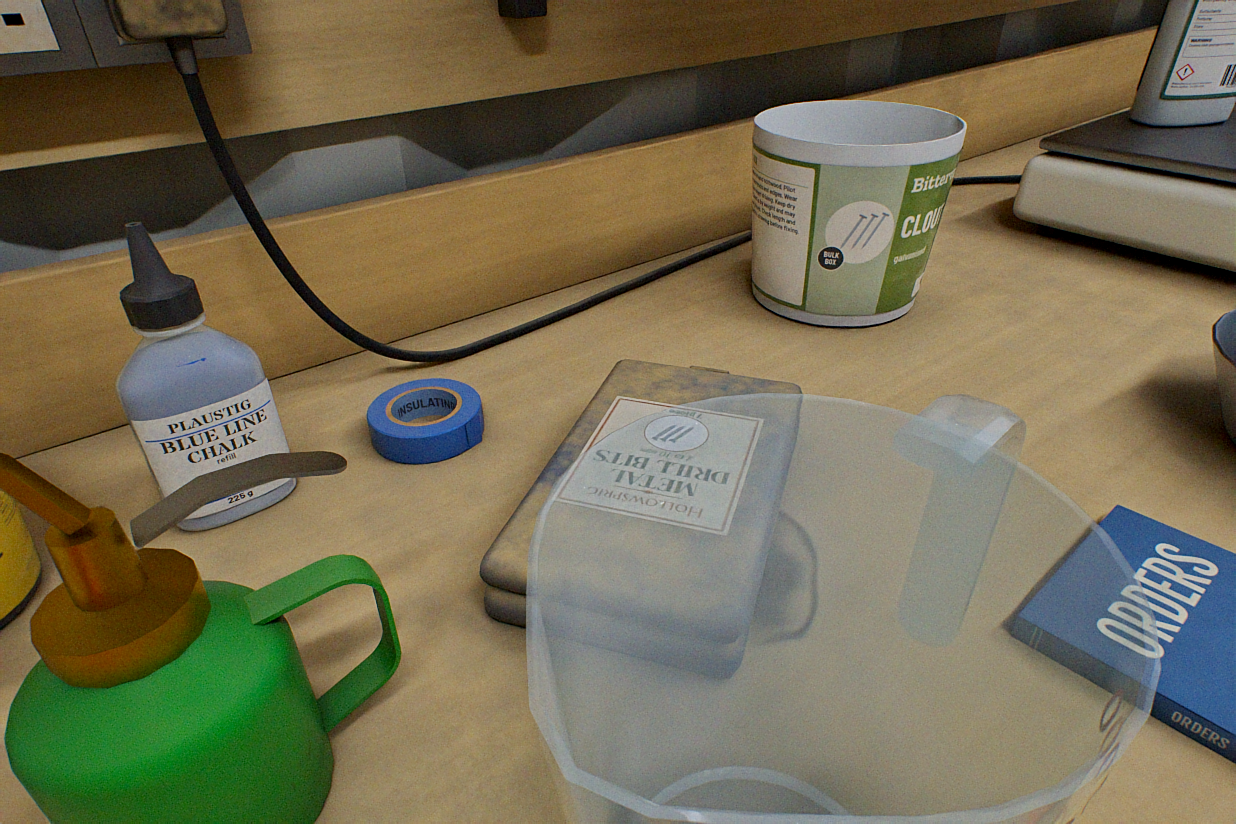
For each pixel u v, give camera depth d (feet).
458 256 1.850
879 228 1.690
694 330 1.864
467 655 1.053
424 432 1.403
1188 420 1.493
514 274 1.970
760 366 1.708
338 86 1.577
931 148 1.609
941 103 2.785
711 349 1.780
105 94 1.357
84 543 0.648
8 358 1.391
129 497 1.364
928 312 1.917
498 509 1.312
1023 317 1.880
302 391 1.659
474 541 1.246
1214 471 1.359
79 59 1.231
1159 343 1.753
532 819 0.861
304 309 1.676
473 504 1.325
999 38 3.004
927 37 2.919
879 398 1.585
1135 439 1.444
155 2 1.192
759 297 1.961
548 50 1.823
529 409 1.579
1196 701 0.928
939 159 1.639
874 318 1.837
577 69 1.891
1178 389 1.588
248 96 1.488
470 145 1.980
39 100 1.308
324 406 1.606
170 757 0.682
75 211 1.538
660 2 1.955
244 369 1.210
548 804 0.875
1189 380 1.616
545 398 1.614
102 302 1.441
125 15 1.179
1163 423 1.486
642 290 2.071
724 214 2.347
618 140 2.132
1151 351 1.723
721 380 1.425
